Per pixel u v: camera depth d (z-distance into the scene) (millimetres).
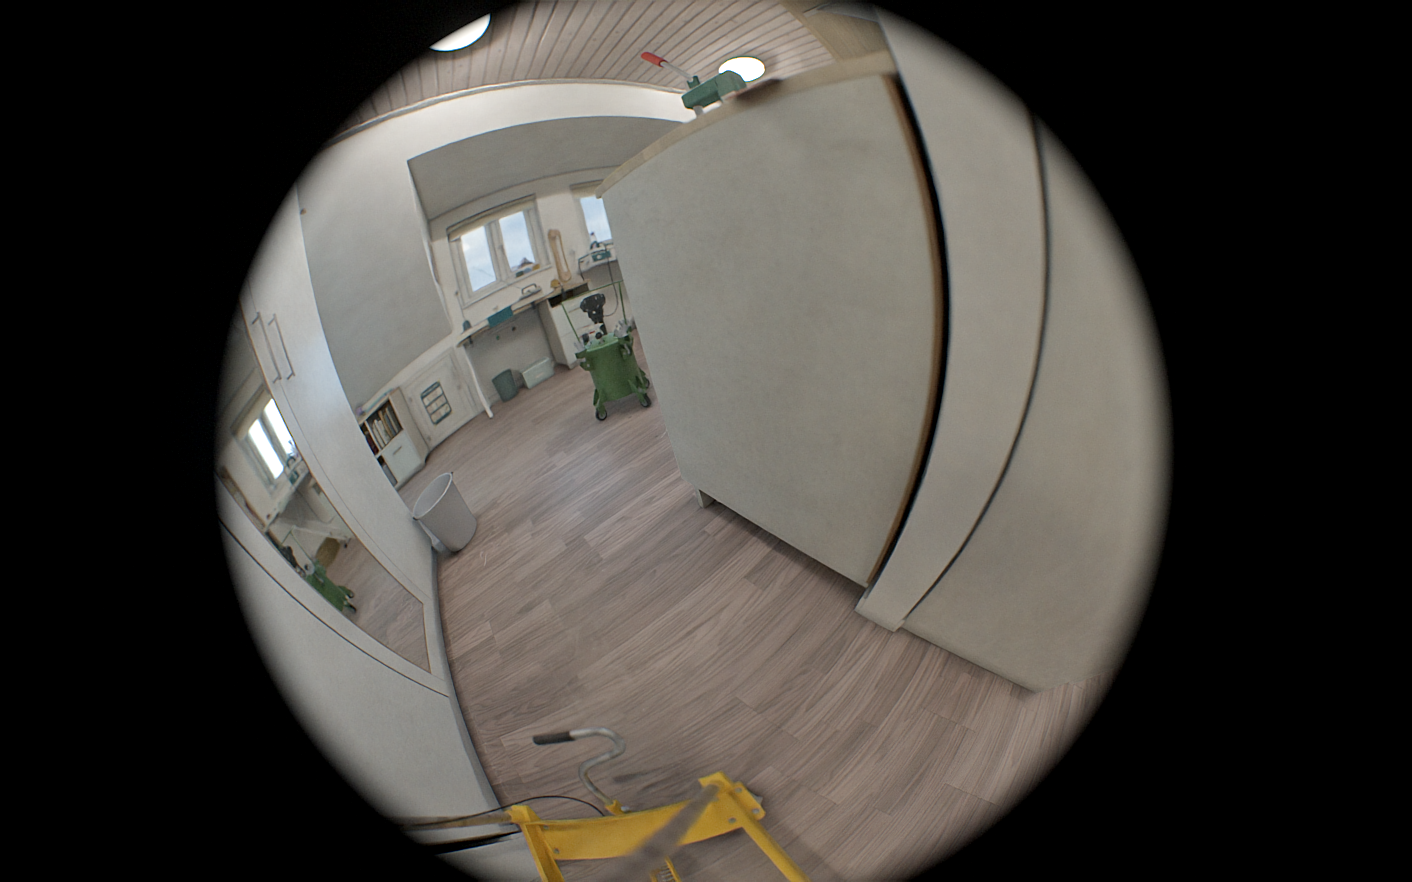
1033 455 136
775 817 156
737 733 353
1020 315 95
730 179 252
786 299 327
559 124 836
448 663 469
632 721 400
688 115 1202
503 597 706
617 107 882
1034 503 143
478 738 281
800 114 122
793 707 376
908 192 123
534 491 1126
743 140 192
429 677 314
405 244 787
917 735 200
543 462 1295
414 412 1812
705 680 473
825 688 389
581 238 2351
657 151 273
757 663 483
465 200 1232
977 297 127
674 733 371
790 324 346
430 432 2001
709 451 680
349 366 942
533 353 2569
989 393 160
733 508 738
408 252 863
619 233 472
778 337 374
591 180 2020
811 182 191
